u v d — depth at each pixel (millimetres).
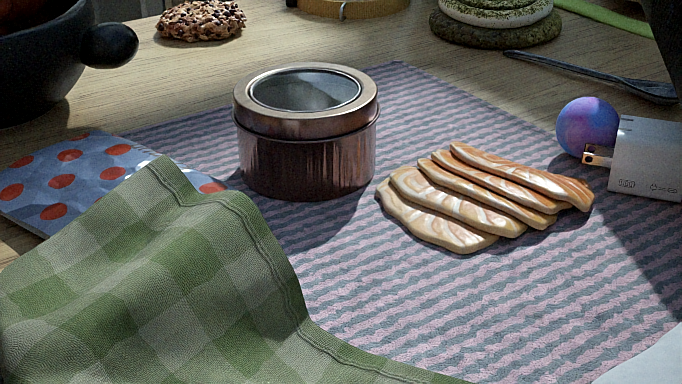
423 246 394
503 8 631
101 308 270
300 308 327
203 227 301
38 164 440
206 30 649
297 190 426
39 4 538
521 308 353
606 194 436
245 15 711
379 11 701
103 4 2751
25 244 402
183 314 287
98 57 501
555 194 409
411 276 373
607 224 410
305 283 369
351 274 375
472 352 328
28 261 307
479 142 490
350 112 412
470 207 406
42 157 446
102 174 426
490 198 405
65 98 558
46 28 478
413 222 405
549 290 363
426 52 628
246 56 624
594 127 447
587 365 321
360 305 355
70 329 263
